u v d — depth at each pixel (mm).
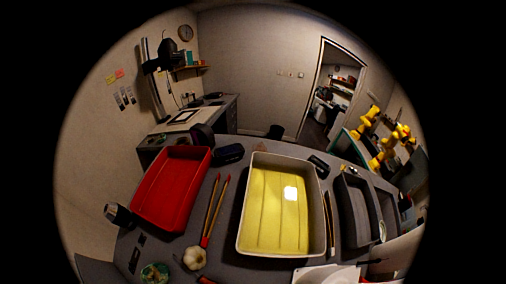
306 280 121
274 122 1611
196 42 492
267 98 1281
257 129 1801
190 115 692
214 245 193
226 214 230
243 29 356
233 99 1042
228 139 377
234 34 439
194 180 226
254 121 1675
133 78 248
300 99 1147
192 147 291
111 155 360
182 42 345
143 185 227
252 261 176
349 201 194
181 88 829
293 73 840
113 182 410
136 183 648
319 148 1814
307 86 934
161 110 633
